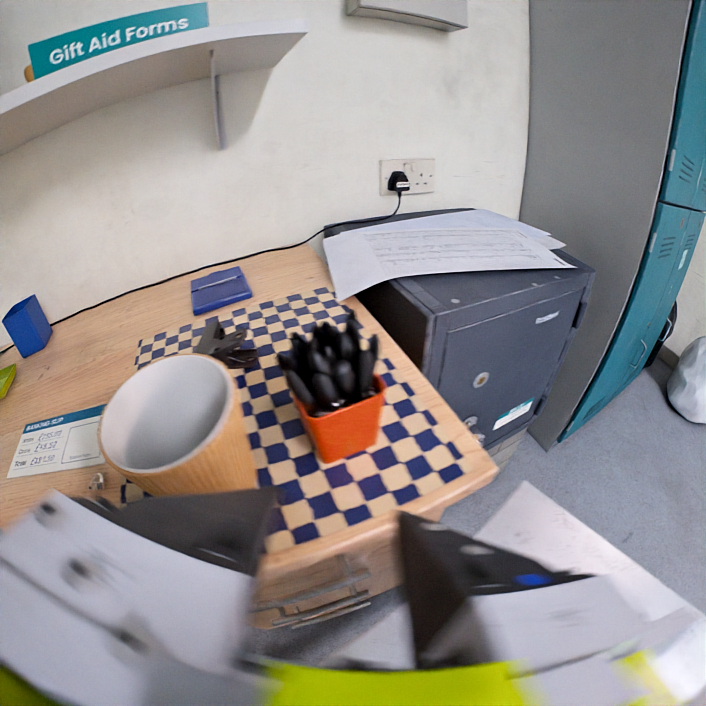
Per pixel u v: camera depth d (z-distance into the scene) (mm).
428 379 457
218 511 69
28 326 389
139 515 50
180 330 439
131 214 494
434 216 708
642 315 698
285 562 202
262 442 289
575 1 335
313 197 638
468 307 404
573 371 848
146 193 486
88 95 246
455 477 253
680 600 112
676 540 608
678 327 1202
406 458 271
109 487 237
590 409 926
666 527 661
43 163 336
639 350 902
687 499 707
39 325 420
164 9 191
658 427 1007
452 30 455
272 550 208
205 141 479
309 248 648
